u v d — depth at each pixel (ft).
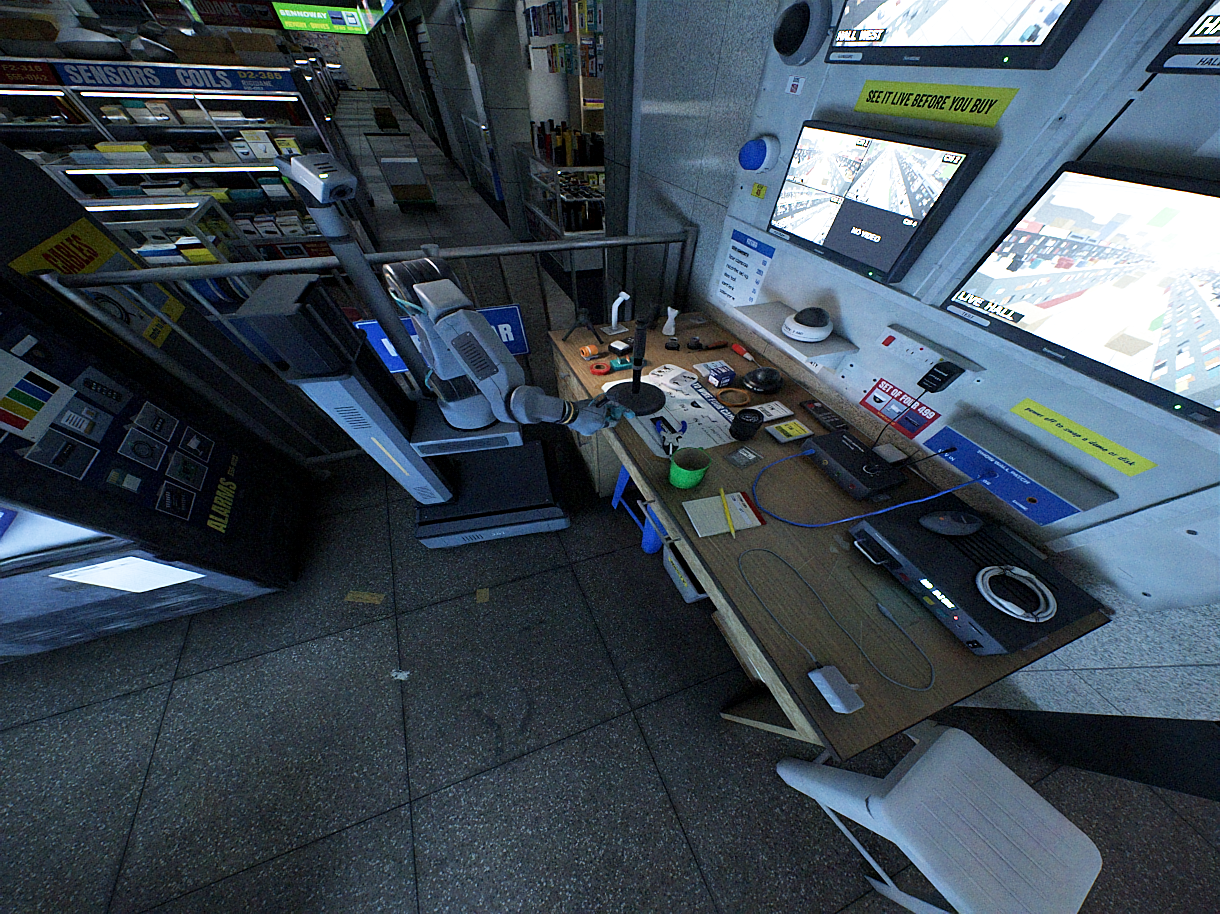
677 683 4.007
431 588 4.620
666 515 2.827
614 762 3.535
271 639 4.156
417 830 3.177
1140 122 1.560
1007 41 1.644
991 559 2.247
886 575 2.376
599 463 4.803
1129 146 1.604
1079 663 2.528
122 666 3.925
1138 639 2.211
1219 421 1.512
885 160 2.218
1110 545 2.124
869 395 3.140
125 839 3.079
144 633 4.150
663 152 4.495
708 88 3.557
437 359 2.815
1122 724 3.010
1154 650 2.165
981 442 2.280
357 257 2.757
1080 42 1.619
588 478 5.656
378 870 3.014
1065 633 2.165
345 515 5.297
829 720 1.830
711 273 4.511
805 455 3.096
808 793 3.159
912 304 2.542
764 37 2.902
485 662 4.078
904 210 2.224
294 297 2.430
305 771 3.409
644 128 4.656
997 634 1.942
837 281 3.027
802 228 2.868
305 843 3.101
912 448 3.036
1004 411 2.342
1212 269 1.404
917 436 2.899
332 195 2.310
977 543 2.321
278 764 3.436
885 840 3.241
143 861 3.001
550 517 4.720
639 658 4.162
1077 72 1.653
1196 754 2.667
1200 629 1.972
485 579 4.725
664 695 3.926
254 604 4.409
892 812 2.378
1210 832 3.353
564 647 4.212
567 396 4.726
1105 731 3.144
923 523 2.370
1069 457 2.145
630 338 4.135
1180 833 3.341
